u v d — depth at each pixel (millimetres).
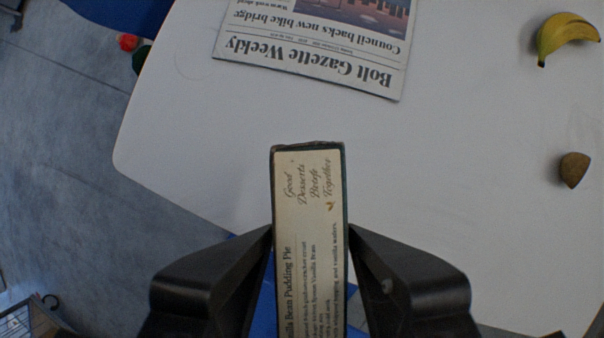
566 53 255
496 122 275
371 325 97
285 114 292
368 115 286
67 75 1074
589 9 241
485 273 291
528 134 272
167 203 1083
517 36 262
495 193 282
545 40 232
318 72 280
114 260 1132
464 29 268
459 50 271
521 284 288
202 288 69
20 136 1131
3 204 1189
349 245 137
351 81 279
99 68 1058
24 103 1111
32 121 1114
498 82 271
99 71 1059
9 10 973
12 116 1127
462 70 273
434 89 278
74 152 1102
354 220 297
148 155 307
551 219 278
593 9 240
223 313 100
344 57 277
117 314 1165
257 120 295
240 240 111
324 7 273
